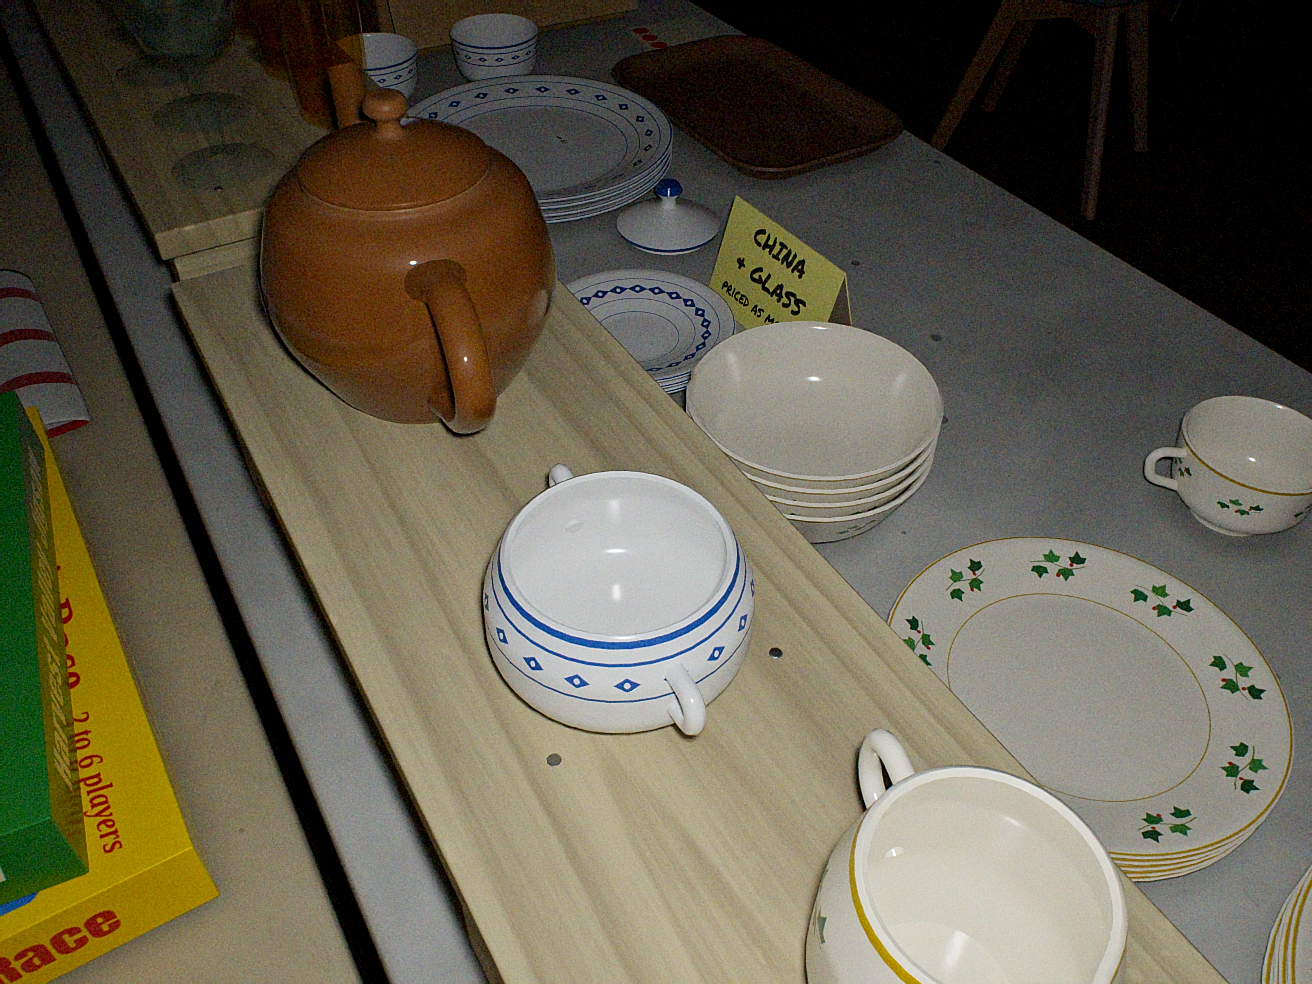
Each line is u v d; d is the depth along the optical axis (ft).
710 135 3.563
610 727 1.265
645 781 1.306
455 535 1.601
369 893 1.683
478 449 1.741
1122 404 2.581
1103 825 1.647
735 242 2.774
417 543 1.589
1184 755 1.763
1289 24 10.967
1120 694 1.850
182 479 5.918
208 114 2.614
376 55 3.732
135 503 2.301
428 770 1.314
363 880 1.699
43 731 1.508
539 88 3.566
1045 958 1.088
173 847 1.558
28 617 1.653
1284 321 7.134
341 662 2.003
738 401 2.293
